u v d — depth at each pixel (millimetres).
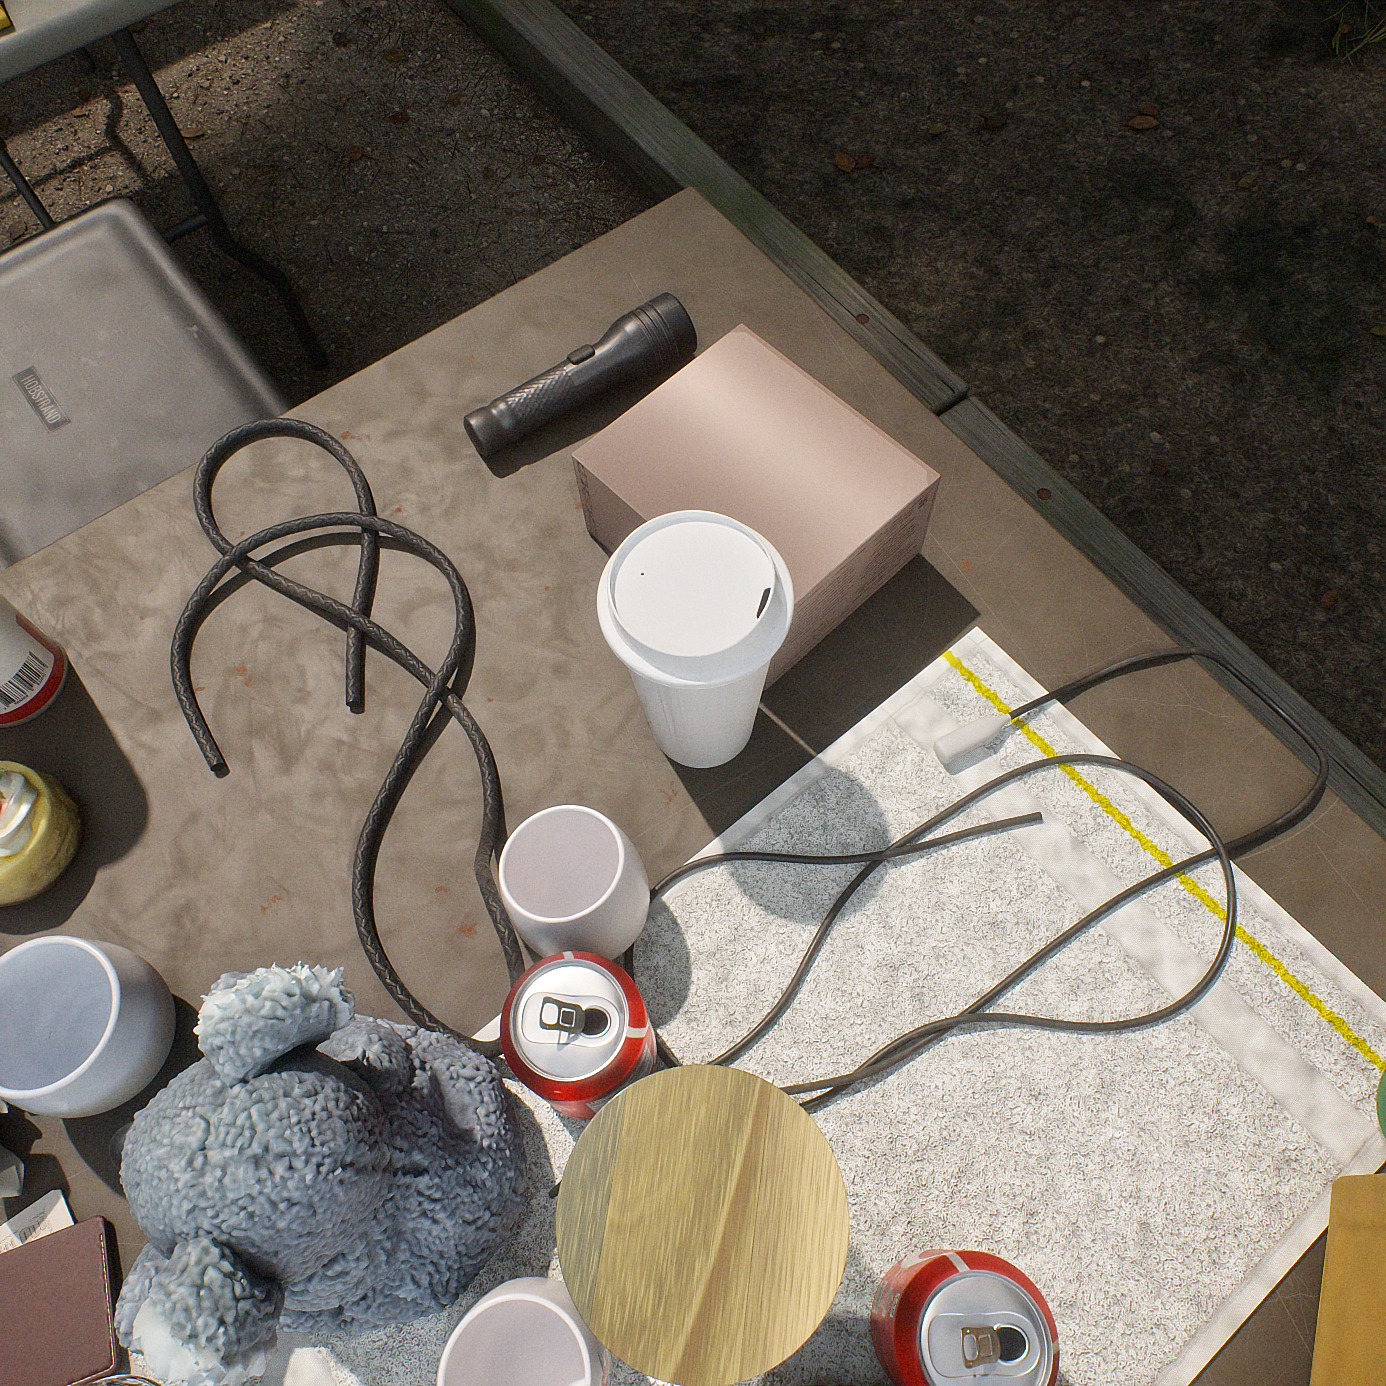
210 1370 395
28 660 680
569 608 729
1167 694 692
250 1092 433
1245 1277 557
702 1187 416
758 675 579
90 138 2304
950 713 686
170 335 1298
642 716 696
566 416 793
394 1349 554
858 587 691
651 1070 584
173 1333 393
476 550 749
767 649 544
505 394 766
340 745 693
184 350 1288
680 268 847
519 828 592
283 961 639
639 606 546
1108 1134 586
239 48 2407
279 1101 434
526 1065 505
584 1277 405
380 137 2282
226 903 654
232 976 570
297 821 674
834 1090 593
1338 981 614
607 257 853
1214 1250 562
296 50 2399
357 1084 475
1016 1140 586
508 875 601
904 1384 464
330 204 2208
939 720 685
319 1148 433
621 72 2176
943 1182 578
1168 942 626
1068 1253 563
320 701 706
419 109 2313
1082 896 638
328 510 765
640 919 599
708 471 669
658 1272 405
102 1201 590
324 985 457
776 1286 402
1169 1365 542
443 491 769
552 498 764
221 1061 434
